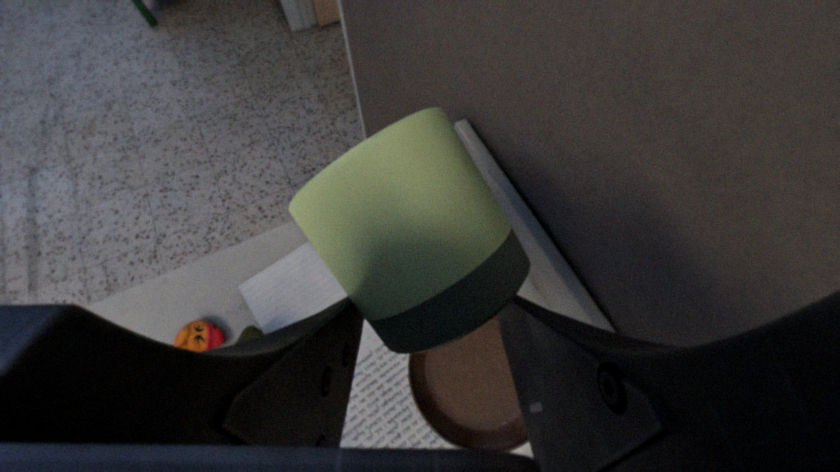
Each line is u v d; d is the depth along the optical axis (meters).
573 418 0.074
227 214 1.442
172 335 0.372
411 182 0.095
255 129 1.609
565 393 0.077
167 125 1.626
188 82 1.727
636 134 0.212
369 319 0.116
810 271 0.159
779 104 0.145
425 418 0.315
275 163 1.535
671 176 0.202
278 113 1.643
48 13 1.943
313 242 0.114
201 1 1.961
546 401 0.089
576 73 0.234
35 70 1.776
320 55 1.784
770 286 0.178
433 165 0.098
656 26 0.176
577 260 0.324
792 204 0.155
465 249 0.100
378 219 0.096
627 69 0.200
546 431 0.091
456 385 0.345
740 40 0.148
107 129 1.622
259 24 1.881
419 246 0.097
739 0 0.142
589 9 0.206
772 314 0.183
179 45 1.829
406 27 0.459
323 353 0.093
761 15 0.138
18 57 1.813
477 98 0.368
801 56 0.133
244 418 0.056
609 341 0.069
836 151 0.135
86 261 1.372
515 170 0.359
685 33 0.165
